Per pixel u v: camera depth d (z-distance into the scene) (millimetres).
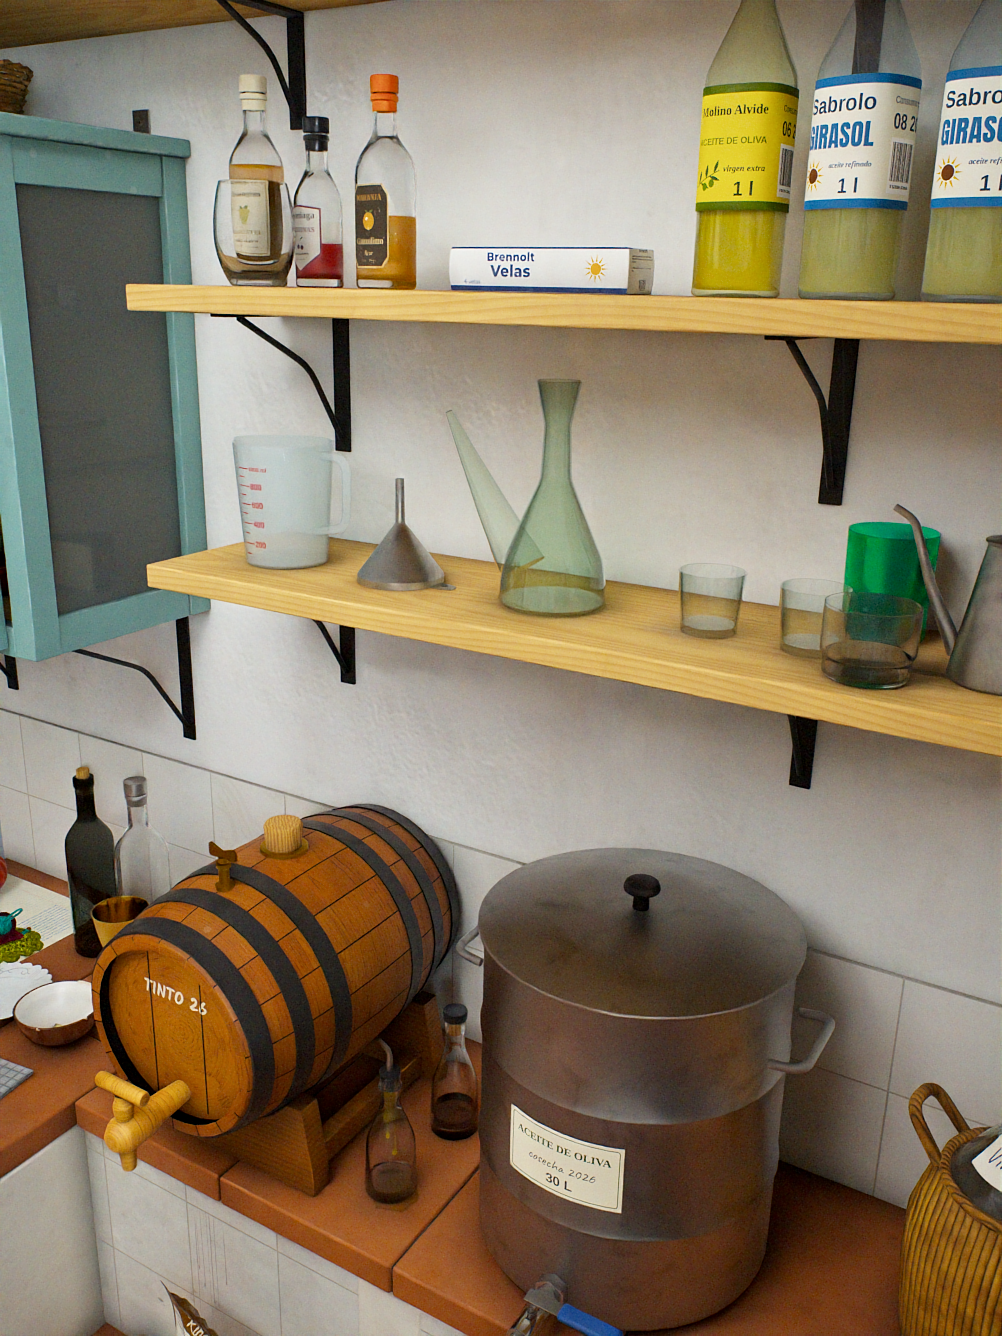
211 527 1699
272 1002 1298
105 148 1449
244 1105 1295
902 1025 1327
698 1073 1113
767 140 1029
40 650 1491
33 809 2092
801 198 1165
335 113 1417
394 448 1497
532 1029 1148
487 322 1089
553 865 1346
